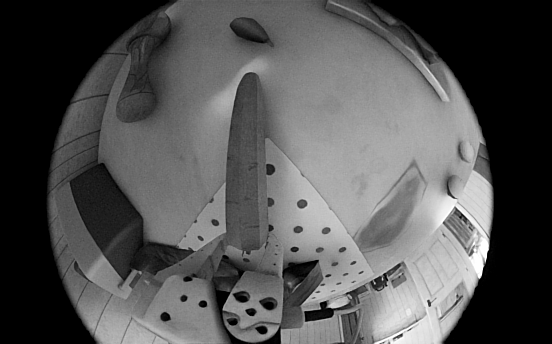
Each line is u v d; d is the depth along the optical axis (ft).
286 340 1.567
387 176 0.276
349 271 0.469
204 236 0.442
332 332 2.395
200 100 0.240
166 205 0.405
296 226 0.376
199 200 0.375
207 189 0.354
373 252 0.413
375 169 0.275
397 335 1.753
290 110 0.243
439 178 0.225
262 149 0.239
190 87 0.220
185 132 0.280
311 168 0.299
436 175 0.226
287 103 0.236
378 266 0.458
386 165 0.263
